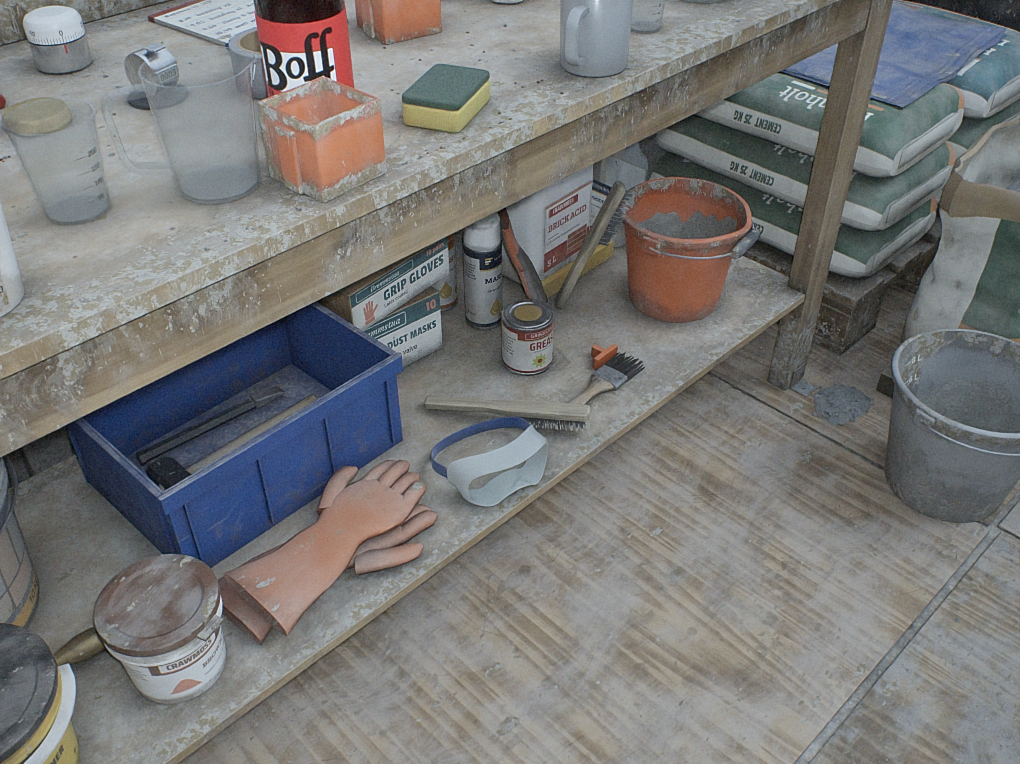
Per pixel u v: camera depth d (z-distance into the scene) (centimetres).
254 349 161.5
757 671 150.5
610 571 165.5
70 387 82.0
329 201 90.4
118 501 140.6
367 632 156.0
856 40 156.3
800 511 175.9
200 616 113.4
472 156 99.3
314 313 154.8
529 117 104.1
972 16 251.5
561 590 162.4
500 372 168.2
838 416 194.4
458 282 189.3
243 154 97.6
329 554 129.8
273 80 96.0
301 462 139.5
